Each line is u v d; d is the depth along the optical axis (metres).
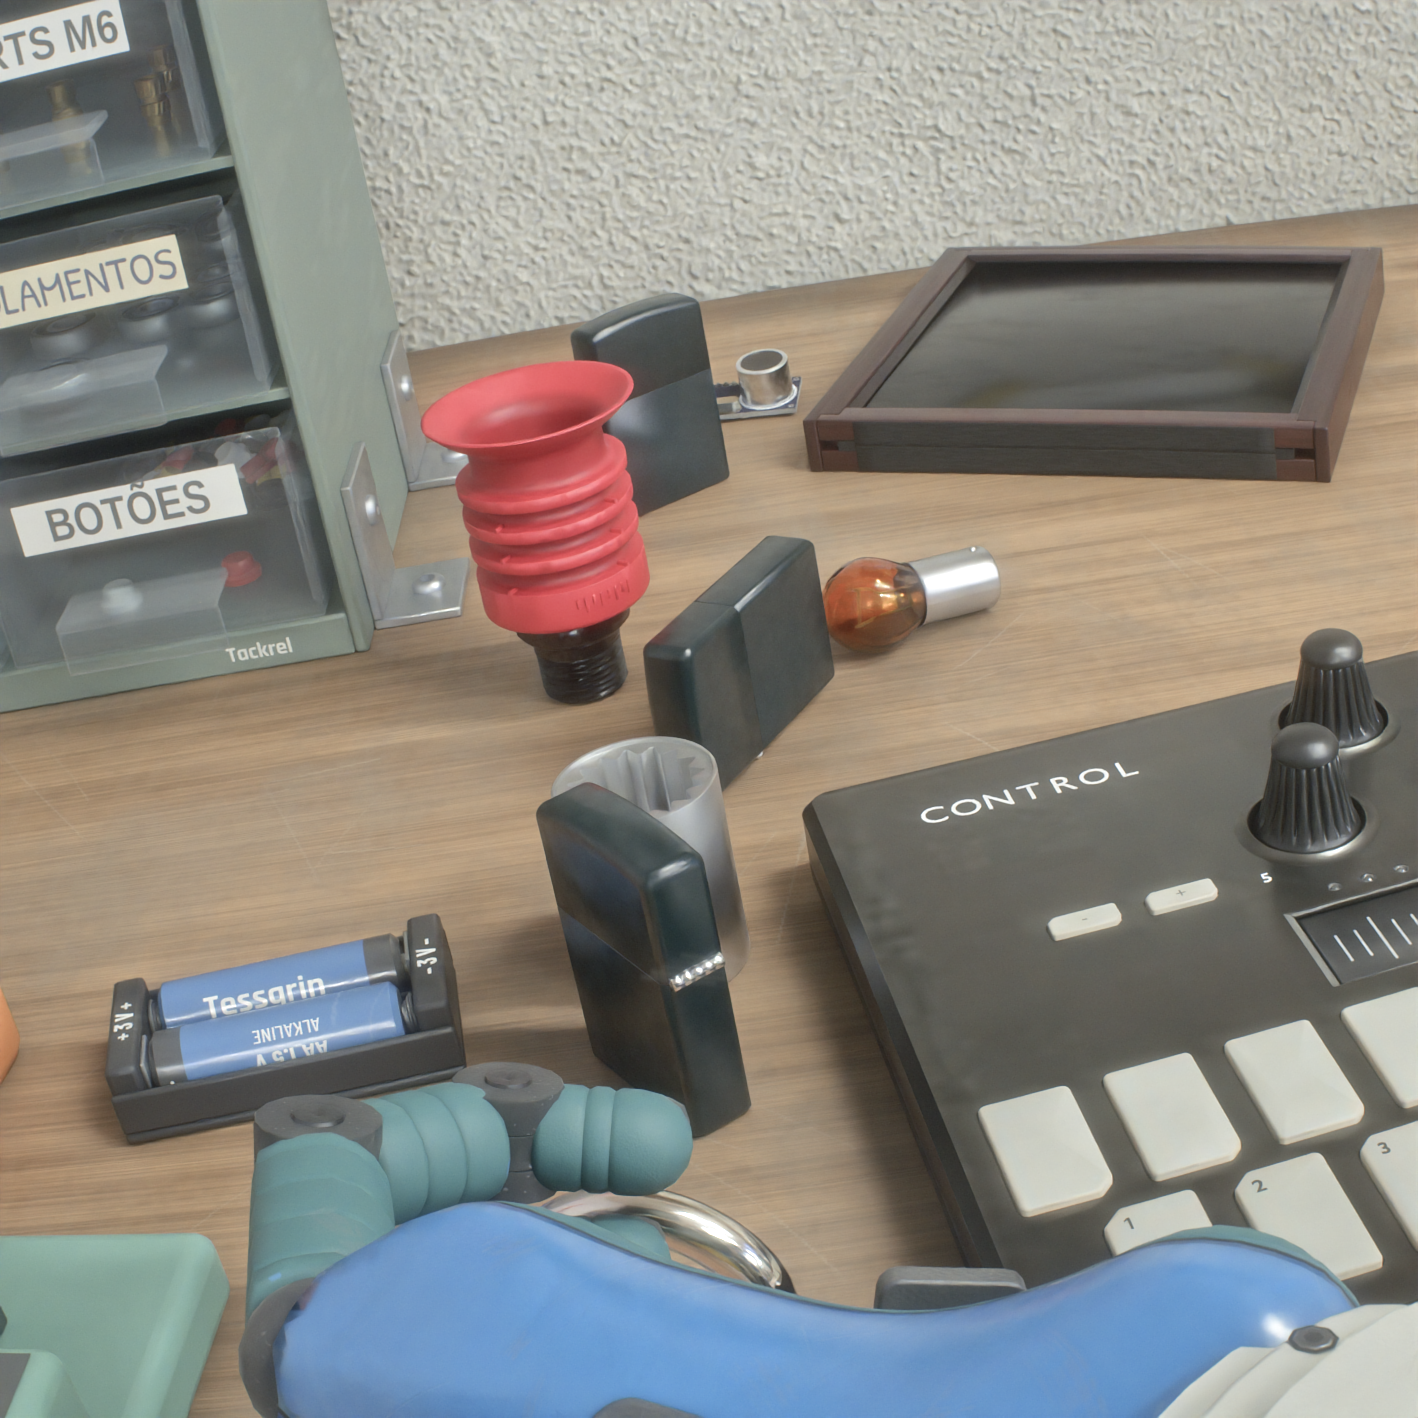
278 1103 0.274
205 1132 0.419
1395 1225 0.314
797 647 0.510
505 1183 0.285
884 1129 0.387
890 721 0.510
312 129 0.605
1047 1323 0.181
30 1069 0.446
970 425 0.612
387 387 0.663
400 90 0.756
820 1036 0.414
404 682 0.569
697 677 0.476
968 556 0.540
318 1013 0.418
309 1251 0.233
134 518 0.563
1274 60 0.750
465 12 0.743
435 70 0.753
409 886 0.484
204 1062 0.415
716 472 0.642
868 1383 0.185
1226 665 0.505
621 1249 0.211
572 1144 0.284
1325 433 0.571
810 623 0.514
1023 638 0.533
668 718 0.482
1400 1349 0.157
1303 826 0.400
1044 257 0.727
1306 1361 0.162
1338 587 0.528
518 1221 0.212
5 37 0.500
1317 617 0.517
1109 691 0.504
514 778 0.517
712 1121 0.393
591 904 0.389
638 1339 0.196
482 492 0.513
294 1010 0.419
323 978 0.431
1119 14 0.743
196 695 0.584
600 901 0.385
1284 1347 0.164
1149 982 0.377
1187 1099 0.347
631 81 0.756
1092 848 0.415
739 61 0.752
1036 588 0.554
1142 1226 0.324
